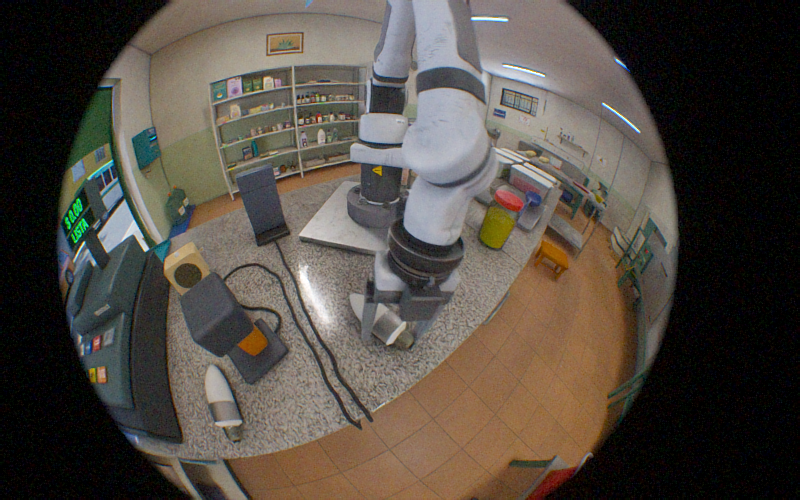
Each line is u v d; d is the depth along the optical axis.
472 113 0.088
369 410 0.191
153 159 1.143
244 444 0.119
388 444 0.623
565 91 1.939
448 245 0.146
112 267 0.116
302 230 0.446
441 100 0.090
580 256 1.689
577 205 2.291
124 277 0.138
